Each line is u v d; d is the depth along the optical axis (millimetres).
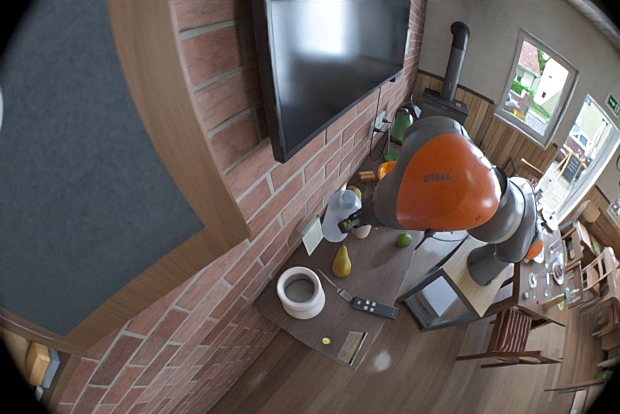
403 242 758
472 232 291
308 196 702
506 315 740
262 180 445
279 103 277
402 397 821
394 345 1134
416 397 796
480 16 927
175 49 61
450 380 823
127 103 58
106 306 87
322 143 623
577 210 1053
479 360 862
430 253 1630
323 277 726
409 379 920
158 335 274
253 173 406
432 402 726
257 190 444
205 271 380
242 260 500
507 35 859
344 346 525
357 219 401
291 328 595
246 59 260
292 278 573
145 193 91
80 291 61
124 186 77
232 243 178
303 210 711
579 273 417
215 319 478
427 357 1018
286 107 294
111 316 93
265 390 912
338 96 420
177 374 351
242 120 318
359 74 461
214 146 291
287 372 1028
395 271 728
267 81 247
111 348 150
